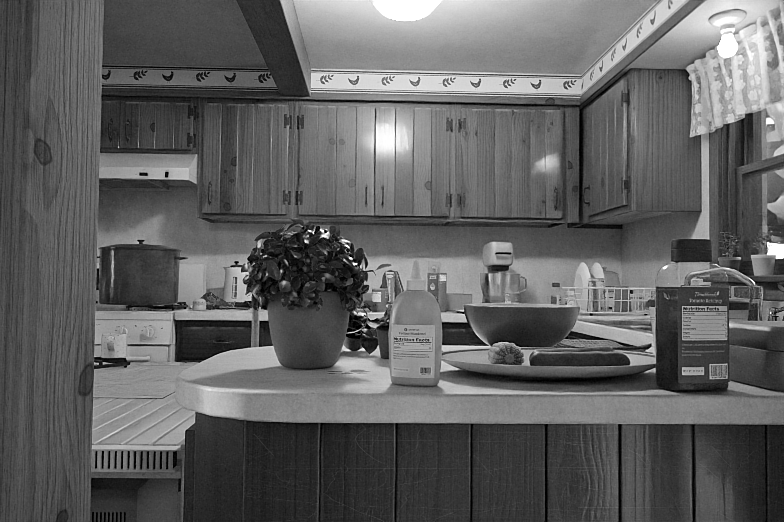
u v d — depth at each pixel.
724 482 0.850
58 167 0.613
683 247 0.854
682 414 0.815
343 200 3.250
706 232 2.710
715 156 2.613
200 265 3.422
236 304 3.257
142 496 1.671
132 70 3.222
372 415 0.801
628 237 3.524
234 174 3.235
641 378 0.956
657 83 2.759
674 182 2.747
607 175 2.959
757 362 0.877
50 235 0.600
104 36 2.864
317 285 0.943
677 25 2.304
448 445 0.839
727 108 2.602
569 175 3.314
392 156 3.267
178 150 3.248
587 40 2.847
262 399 0.804
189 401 0.866
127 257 2.827
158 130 3.230
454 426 0.840
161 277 2.893
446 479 0.838
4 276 0.549
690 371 0.833
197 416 0.908
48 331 0.598
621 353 0.950
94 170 0.694
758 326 0.884
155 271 2.872
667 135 2.753
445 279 3.099
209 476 0.882
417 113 3.279
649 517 0.845
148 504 1.715
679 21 2.238
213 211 3.225
